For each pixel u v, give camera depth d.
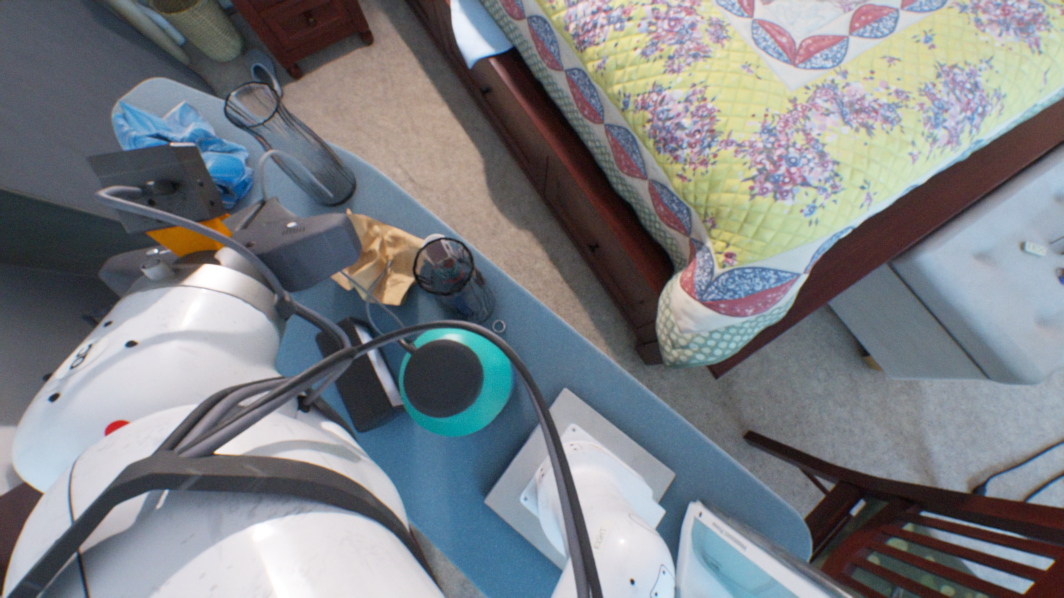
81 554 0.087
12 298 0.956
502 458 0.559
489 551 0.531
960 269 0.950
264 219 0.293
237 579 0.081
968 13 0.701
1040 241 0.964
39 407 0.146
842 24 0.695
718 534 0.458
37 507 0.102
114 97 1.032
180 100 0.702
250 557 0.085
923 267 0.967
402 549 0.107
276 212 0.303
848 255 0.876
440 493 0.548
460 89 1.611
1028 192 0.996
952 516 0.685
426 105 1.593
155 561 0.084
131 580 0.081
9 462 0.784
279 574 0.083
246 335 0.199
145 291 0.190
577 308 1.392
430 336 0.386
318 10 1.446
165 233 0.217
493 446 0.563
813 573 0.344
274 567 0.084
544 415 0.148
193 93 0.705
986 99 0.677
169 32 1.605
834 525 0.860
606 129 0.871
